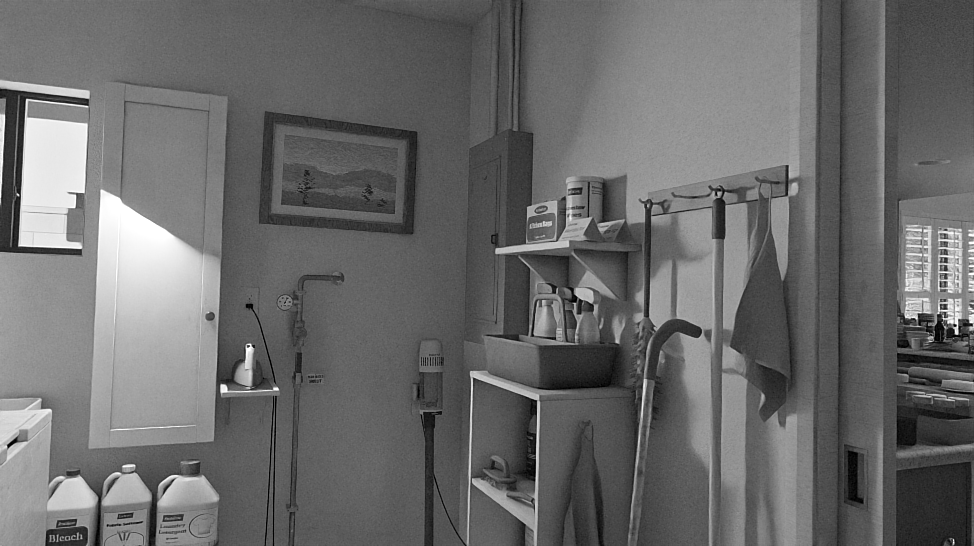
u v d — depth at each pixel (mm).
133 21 2438
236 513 2536
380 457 2756
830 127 1243
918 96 2803
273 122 2595
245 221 2572
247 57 2589
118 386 2271
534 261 2038
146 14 2455
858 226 1215
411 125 2840
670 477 1595
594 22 1998
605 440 1677
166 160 2344
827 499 1218
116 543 2193
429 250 2859
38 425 1649
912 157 4007
